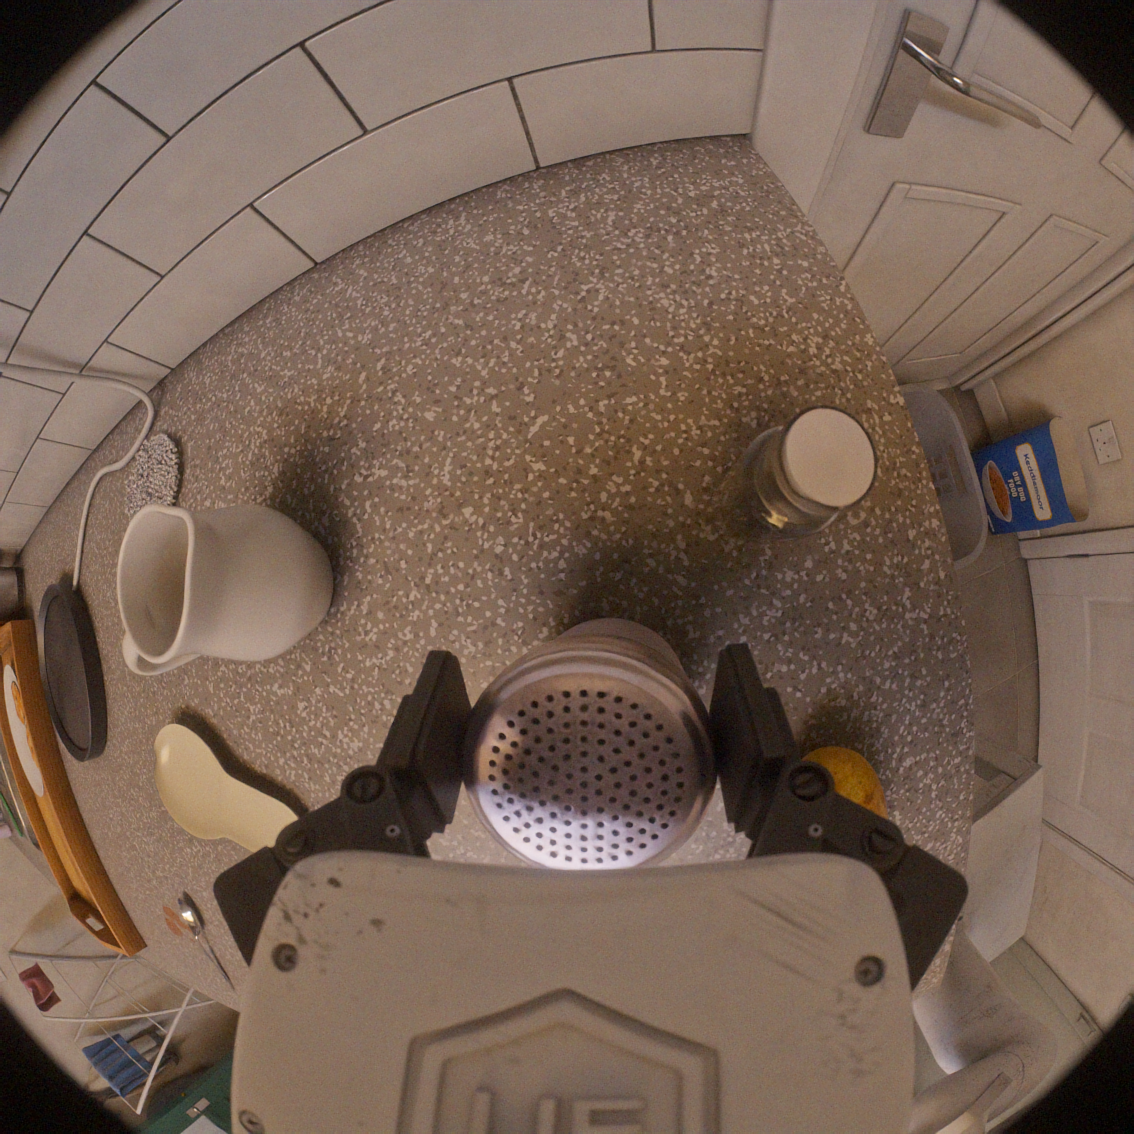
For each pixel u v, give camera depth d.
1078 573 0.695
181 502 0.252
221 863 0.247
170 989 0.848
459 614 0.218
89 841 0.292
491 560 0.217
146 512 0.136
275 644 0.184
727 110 0.176
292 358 0.239
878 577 0.190
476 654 0.217
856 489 0.101
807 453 0.104
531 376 0.216
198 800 0.236
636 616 0.206
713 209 0.203
